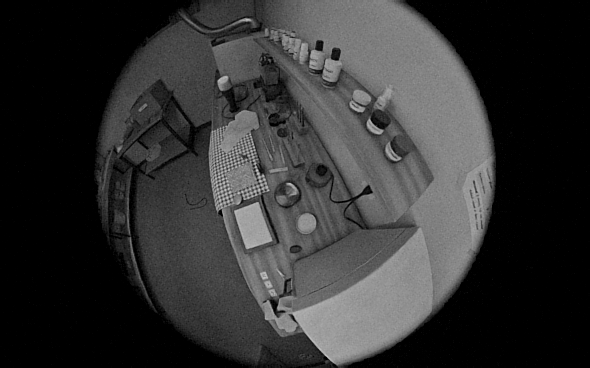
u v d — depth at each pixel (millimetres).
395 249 186
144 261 809
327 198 567
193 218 1279
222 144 643
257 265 439
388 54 171
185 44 643
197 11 351
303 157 647
